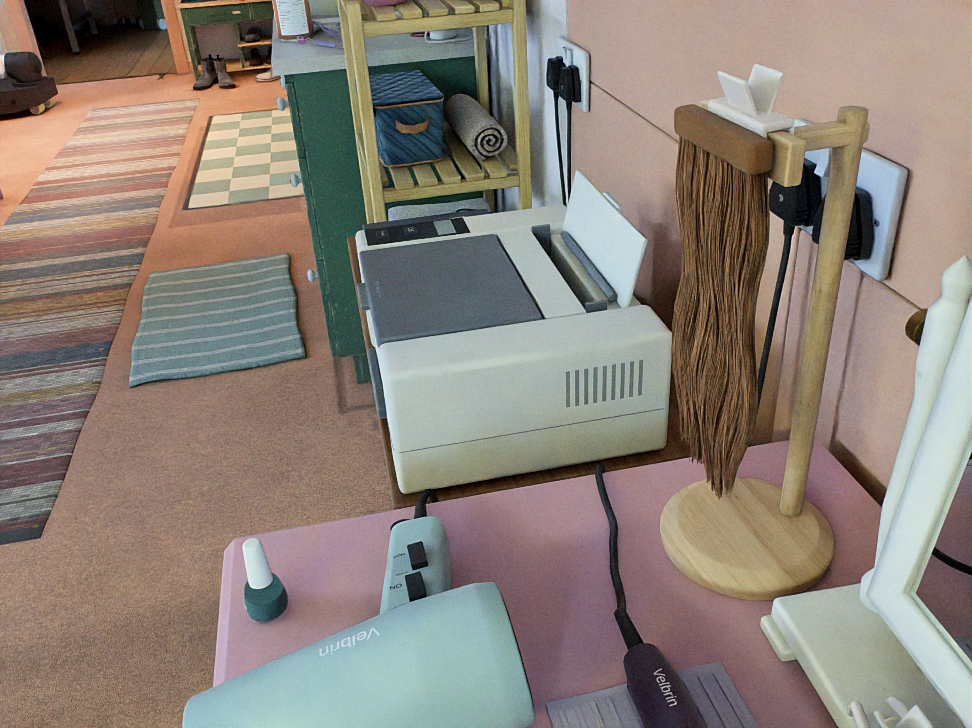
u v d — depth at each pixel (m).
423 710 0.470
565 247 1.062
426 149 1.705
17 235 3.536
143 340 2.657
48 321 2.826
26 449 2.193
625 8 1.124
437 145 1.707
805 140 0.497
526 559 0.657
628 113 1.172
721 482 0.592
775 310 0.791
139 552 1.842
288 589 0.644
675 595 0.617
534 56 1.614
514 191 1.975
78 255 3.310
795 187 0.717
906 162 0.625
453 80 2.031
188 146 4.559
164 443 2.189
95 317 2.833
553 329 0.856
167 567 1.797
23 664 1.595
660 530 0.661
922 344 0.468
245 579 0.655
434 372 0.805
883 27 0.627
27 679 1.565
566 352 0.824
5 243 3.464
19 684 1.556
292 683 0.482
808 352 0.582
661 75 1.041
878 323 0.688
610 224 0.949
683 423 0.631
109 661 1.590
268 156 4.311
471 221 1.121
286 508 1.940
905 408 0.670
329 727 0.470
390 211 1.964
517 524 0.691
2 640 1.649
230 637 0.606
